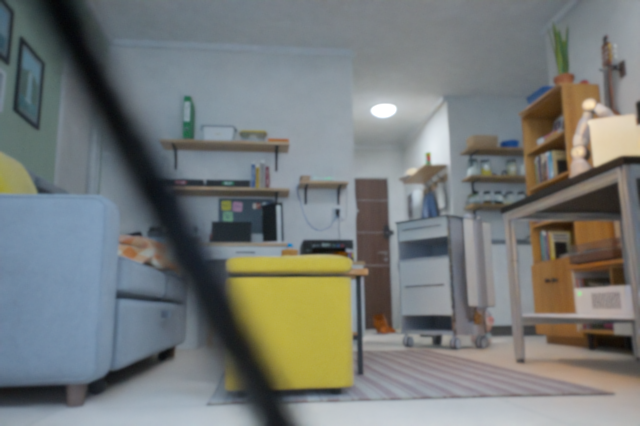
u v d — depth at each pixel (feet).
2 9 8.785
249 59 15.302
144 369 8.030
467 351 10.739
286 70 15.367
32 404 5.074
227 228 13.876
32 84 9.931
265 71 15.291
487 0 13.217
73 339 4.778
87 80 0.632
